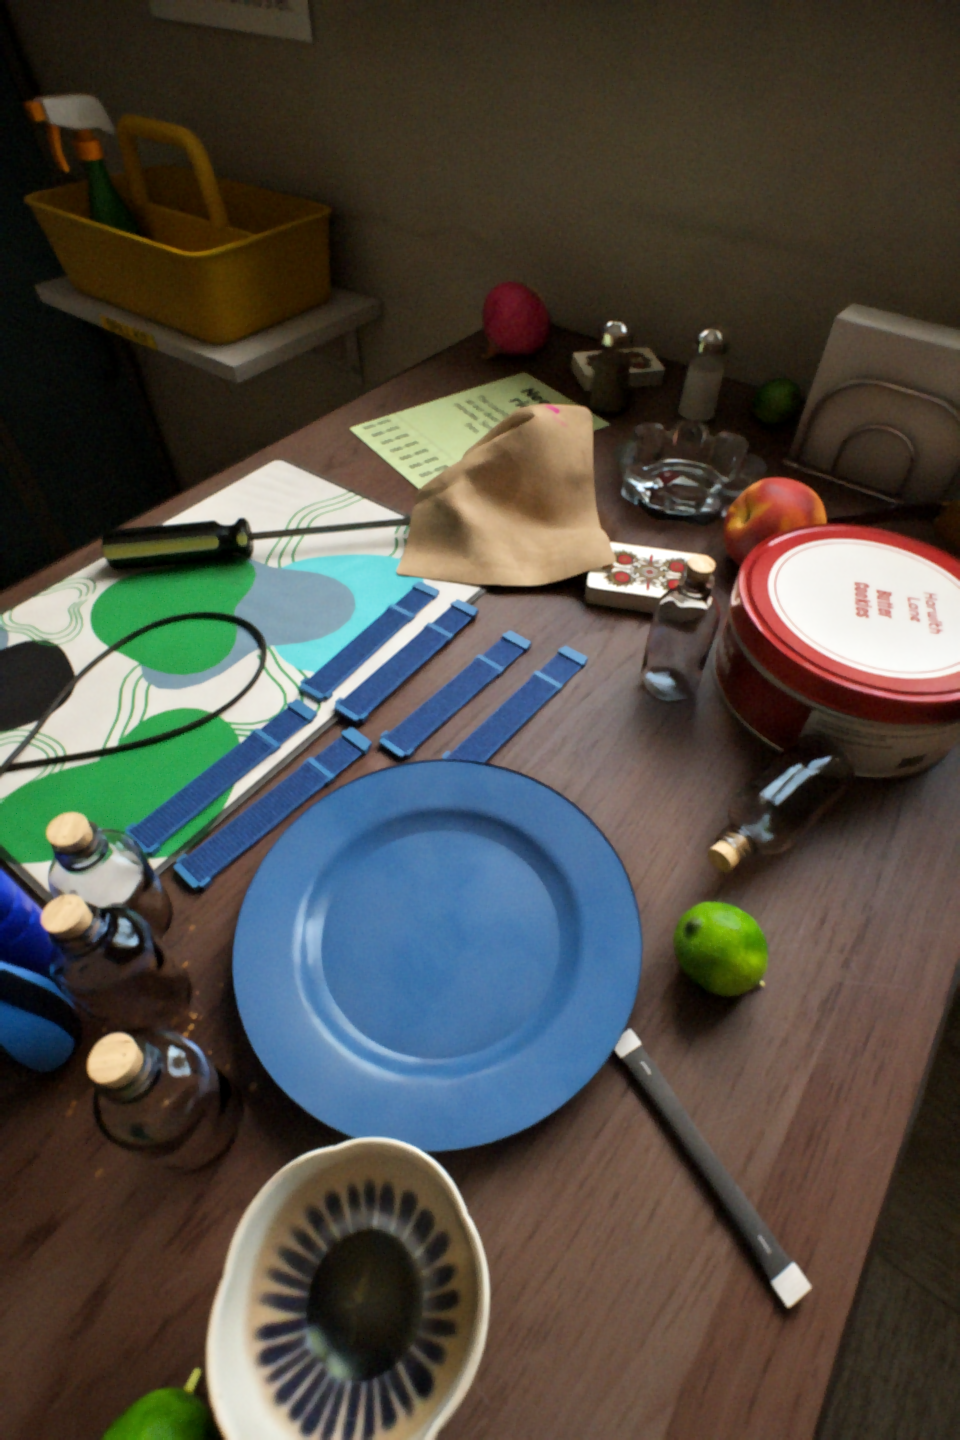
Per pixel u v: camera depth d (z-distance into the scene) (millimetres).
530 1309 277
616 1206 298
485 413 731
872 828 419
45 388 1395
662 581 536
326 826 397
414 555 568
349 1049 325
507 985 353
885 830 418
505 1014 344
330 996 348
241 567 564
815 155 645
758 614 433
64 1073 329
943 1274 876
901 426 601
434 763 423
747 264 729
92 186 954
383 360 1106
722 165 691
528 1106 306
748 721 462
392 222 946
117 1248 288
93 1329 272
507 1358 268
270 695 477
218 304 886
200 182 894
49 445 1449
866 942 374
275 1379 246
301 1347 259
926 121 591
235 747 444
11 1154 308
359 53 836
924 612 435
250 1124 316
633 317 832
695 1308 278
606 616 535
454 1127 301
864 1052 339
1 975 279
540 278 871
